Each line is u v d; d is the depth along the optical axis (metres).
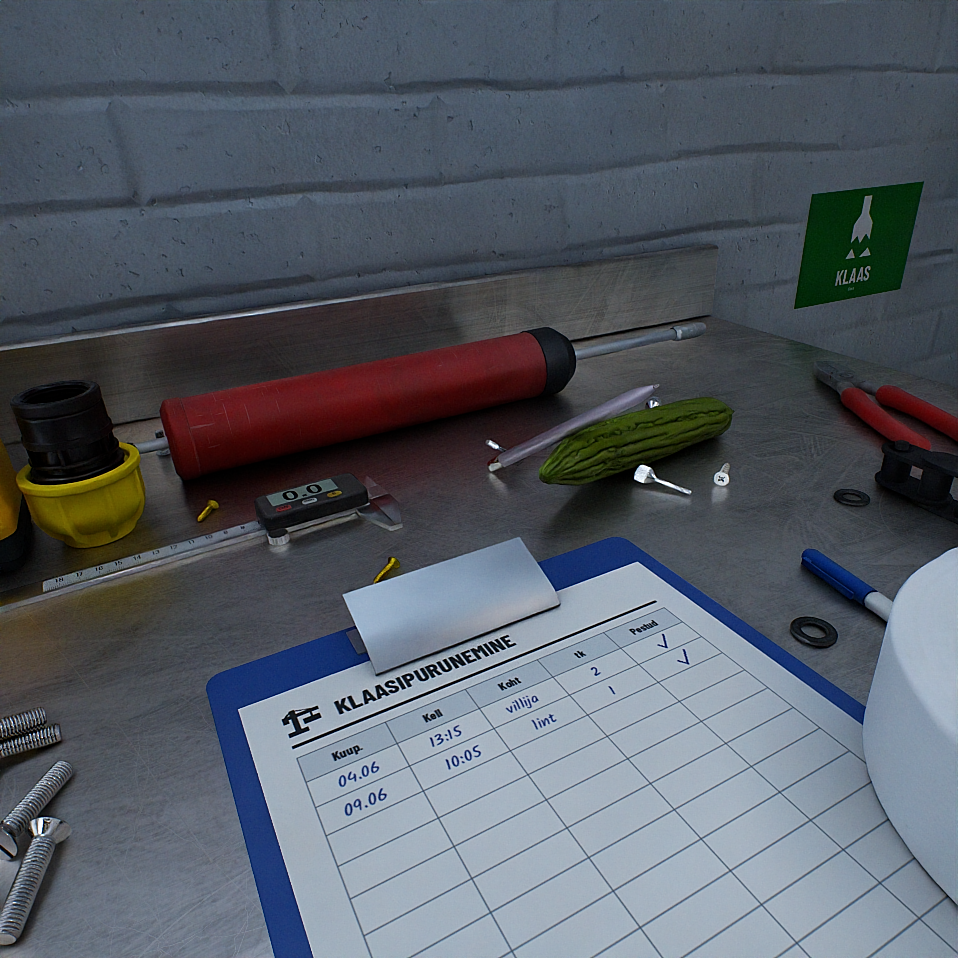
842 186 0.872
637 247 0.783
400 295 0.662
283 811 0.248
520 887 0.219
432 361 0.545
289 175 0.608
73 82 0.522
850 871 0.218
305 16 0.567
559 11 0.648
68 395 0.417
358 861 0.229
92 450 0.404
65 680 0.319
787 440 0.511
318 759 0.268
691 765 0.257
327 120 0.603
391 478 0.487
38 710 0.282
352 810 0.247
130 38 0.526
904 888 0.213
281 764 0.266
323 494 0.438
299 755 0.270
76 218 0.556
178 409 0.471
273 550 0.410
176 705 0.301
